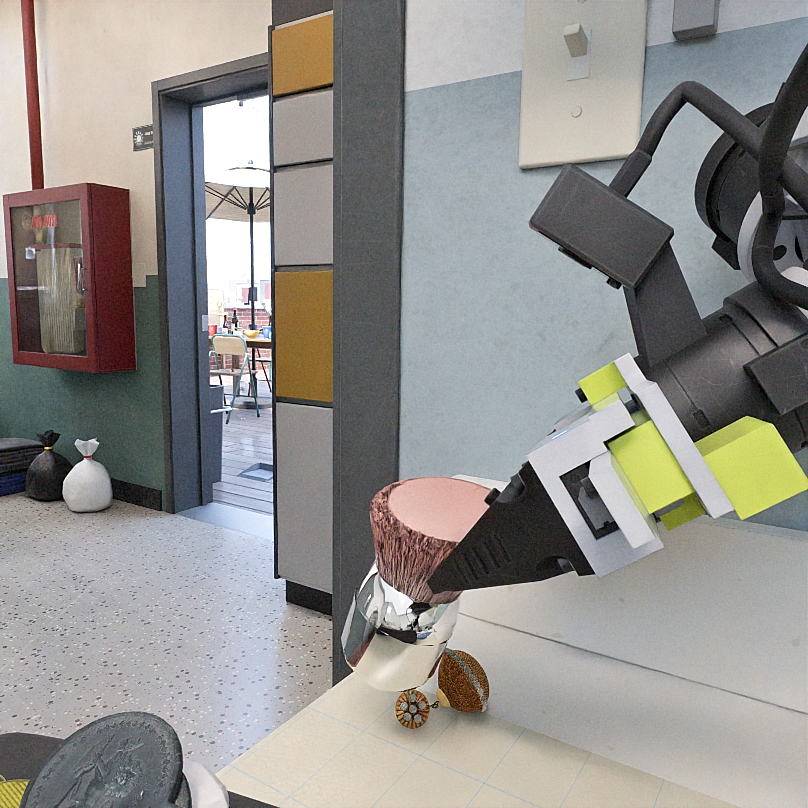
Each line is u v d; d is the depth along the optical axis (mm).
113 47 3279
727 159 285
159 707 1778
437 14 425
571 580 394
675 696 350
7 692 1835
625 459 191
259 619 2285
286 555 2331
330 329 2115
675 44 353
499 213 417
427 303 451
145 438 3480
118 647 2084
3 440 3914
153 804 133
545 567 204
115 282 3307
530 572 207
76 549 2906
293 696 1837
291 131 2115
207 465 3569
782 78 329
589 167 384
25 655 2028
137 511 3451
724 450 184
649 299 229
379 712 331
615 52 365
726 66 342
